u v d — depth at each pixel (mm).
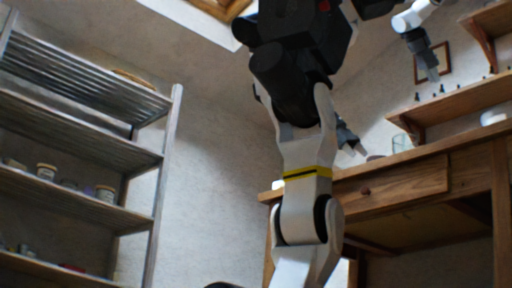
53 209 2177
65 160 2342
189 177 2760
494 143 1574
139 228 2219
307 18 1674
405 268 2326
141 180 2574
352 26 1838
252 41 1966
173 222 2629
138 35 2582
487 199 1860
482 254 2066
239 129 3061
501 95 2176
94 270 2294
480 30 2284
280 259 1575
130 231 2268
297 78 1599
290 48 1739
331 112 1688
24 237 2122
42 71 2198
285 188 1655
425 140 2483
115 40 2580
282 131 1741
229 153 2970
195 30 2626
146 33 2581
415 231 2068
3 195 2108
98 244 2342
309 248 1561
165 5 2577
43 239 2177
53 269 1836
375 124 2756
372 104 2817
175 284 2542
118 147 2209
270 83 1576
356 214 1895
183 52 2703
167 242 2578
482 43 2263
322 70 1735
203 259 2685
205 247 2712
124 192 2445
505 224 1455
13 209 2122
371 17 1817
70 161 2357
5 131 2182
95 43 2572
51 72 2201
